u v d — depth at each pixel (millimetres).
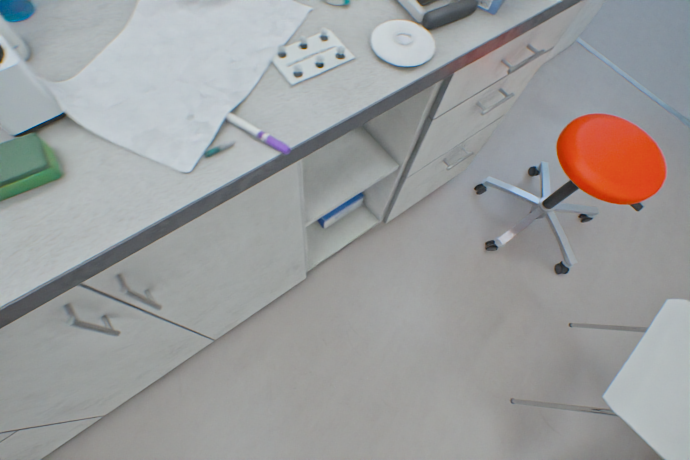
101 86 544
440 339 1338
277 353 1275
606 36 2089
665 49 2085
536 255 1504
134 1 622
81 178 484
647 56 2049
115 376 868
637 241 1568
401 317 1359
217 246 664
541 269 1481
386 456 1177
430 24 633
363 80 592
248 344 1279
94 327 541
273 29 620
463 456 1194
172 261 605
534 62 969
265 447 1161
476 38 653
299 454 1160
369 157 1033
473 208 1569
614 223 1595
